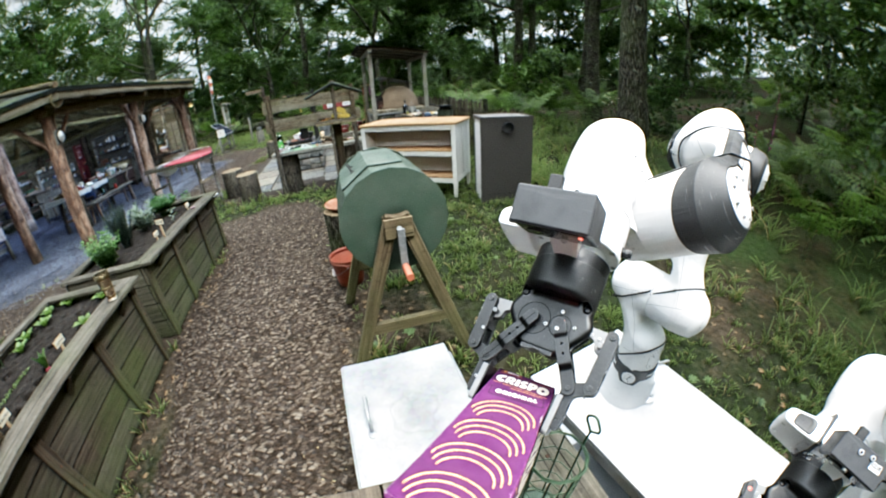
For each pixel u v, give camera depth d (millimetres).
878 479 134
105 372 1171
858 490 257
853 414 216
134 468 1086
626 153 318
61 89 2557
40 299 2437
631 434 722
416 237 1443
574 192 236
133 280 1492
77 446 848
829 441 200
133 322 1505
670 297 620
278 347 1891
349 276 2176
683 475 593
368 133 4104
